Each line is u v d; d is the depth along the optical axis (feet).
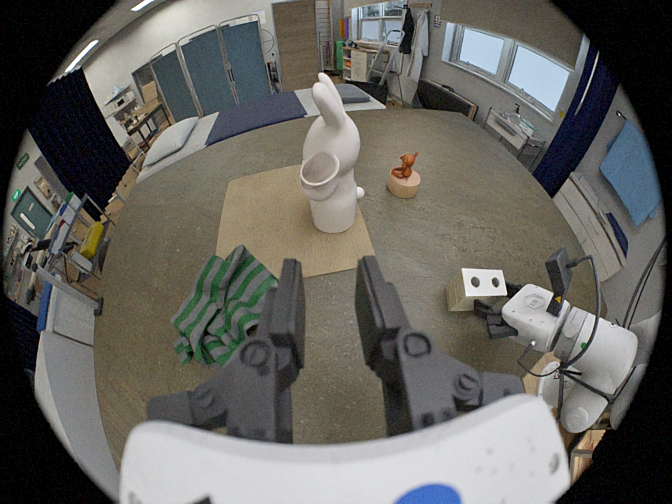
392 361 0.180
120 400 0.723
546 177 2.431
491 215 1.536
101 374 0.788
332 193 1.114
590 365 0.230
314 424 0.860
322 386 0.976
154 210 1.746
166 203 1.777
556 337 0.487
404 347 0.182
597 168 1.536
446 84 5.562
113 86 5.566
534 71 2.162
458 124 2.512
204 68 4.713
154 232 1.576
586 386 0.206
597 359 0.204
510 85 3.355
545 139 2.893
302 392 0.958
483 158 2.020
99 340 0.960
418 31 4.533
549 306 0.540
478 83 4.157
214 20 6.172
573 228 2.314
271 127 2.390
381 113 2.529
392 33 7.093
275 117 3.501
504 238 1.408
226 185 1.808
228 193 1.726
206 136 3.494
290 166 1.862
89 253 2.764
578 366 0.294
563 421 0.236
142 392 0.825
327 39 10.741
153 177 2.134
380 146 2.029
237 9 6.075
